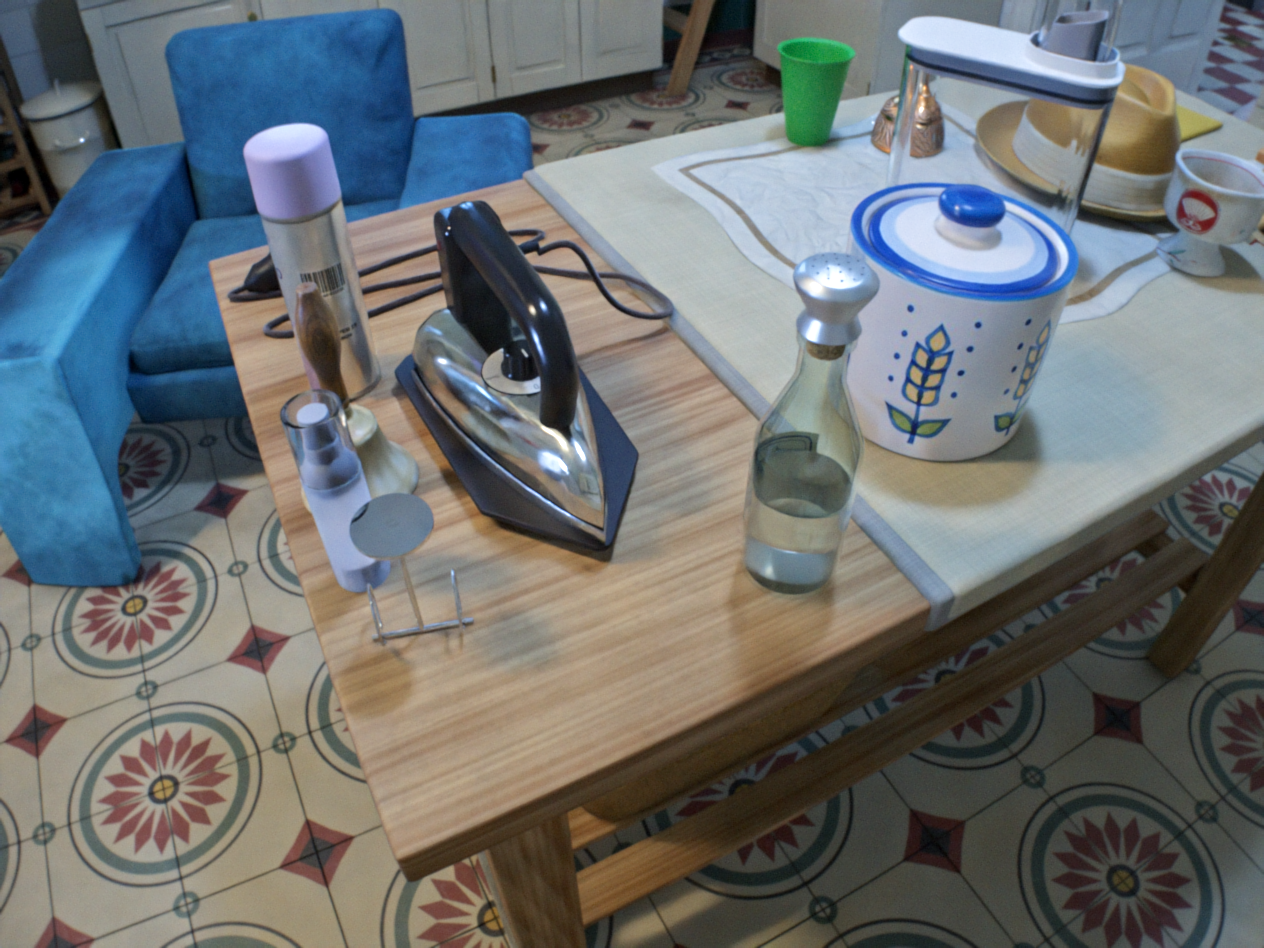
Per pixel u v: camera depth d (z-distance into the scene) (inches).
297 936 44.58
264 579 62.88
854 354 23.76
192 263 66.18
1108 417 25.53
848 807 50.14
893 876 46.99
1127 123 33.41
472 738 18.67
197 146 70.65
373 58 68.80
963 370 21.89
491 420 22.76
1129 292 30.52
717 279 31.01
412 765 18.19
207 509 68.01
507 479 23.14
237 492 69.38
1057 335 28.59
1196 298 30.38
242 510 67.93
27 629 59.14
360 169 72.96
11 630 59.02
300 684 56.46
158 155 73.02
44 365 51.56
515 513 22.58
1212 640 57.70
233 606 61.06
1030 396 24.10
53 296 56.37
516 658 20.17
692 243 32.84
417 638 20.57
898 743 43.96
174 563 63.92
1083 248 32.79
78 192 67.98
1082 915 44.64
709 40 147.73
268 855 47.91
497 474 23.46
